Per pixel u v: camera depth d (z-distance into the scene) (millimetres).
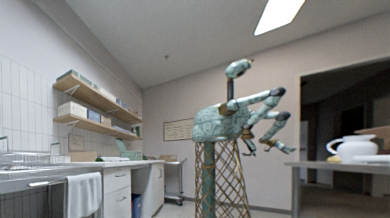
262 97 894
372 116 3109
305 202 2788
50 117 1399
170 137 3187
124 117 2464
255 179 2407
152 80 3154
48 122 1380
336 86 3562
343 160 813
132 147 3071
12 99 1117
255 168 2404
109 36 2013
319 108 4510
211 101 2741
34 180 586
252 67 2401
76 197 687
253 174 2420
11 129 1111
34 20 1267
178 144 3100
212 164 1265
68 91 1506
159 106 3323
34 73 1266
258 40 2124
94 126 1658
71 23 1630
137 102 3320
